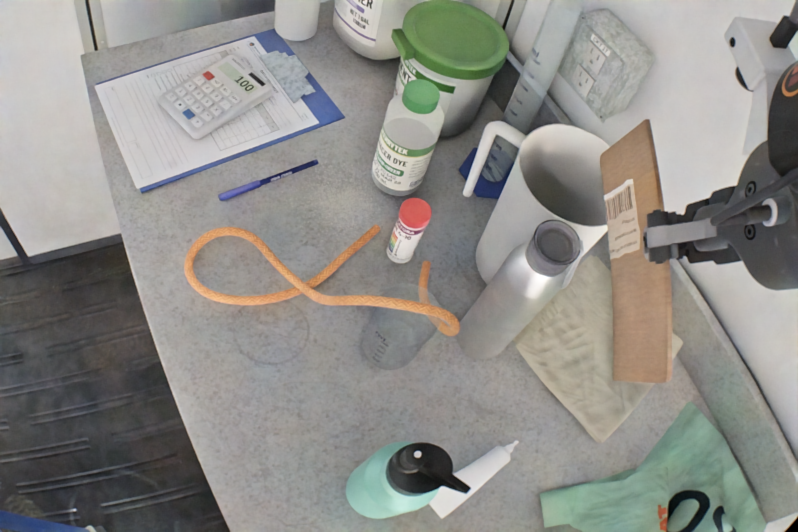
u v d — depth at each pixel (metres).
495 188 0.810
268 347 0.634
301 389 0.599
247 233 0.728
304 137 0.860
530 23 0.848
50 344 1.398
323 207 0.777
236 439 0.551
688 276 0.625
